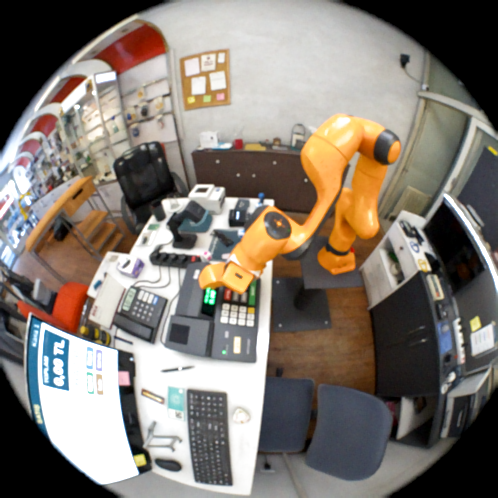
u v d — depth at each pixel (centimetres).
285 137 151.6
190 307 49.4
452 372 28.6
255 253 36.4
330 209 37.7
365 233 51.7
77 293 83.7
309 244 42.7
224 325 52.2
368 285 136.3
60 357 17.3
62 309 72.6
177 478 16.7
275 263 162.1
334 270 81.2
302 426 51.3
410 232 86.0
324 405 44.0
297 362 110.0
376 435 18.3
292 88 102.4
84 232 126.8
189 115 131.0
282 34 47.4
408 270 84.4
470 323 34.9
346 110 109.6
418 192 151.3
